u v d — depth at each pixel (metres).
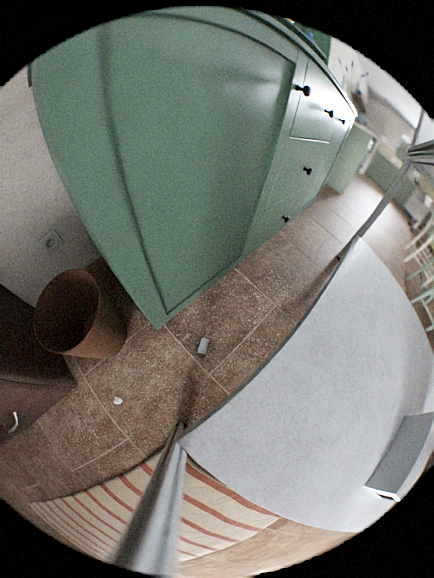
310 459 0.270
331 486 0.195
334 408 0.338
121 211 0.194
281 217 0.708
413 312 0.489
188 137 0.176
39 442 0.354
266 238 0.770
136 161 0.161
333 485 0.196
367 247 0.655
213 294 0.746
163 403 0.542
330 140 0.436
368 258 0.616
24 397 0.264
